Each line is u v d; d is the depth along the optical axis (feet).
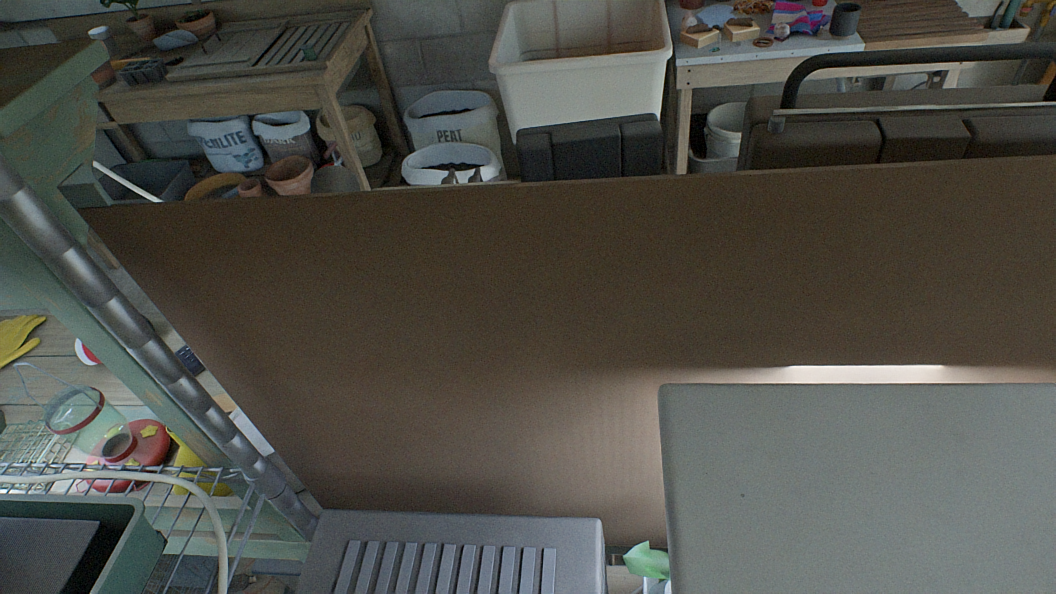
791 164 1.572
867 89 8.358
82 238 1.804
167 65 7.526
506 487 2.385
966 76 8.108
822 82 8.346
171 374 1.731
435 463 2.294
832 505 1.314
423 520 2.023
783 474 1.377
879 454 1.382
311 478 2.486
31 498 1.933
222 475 2.551
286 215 1.453
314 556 1.984
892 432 1.415
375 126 9.500
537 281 1.537
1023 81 8.092
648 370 1.761
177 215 1.485
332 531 2.037
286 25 7.964
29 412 3.886
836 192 1.266
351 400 2.026
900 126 1.506
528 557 1.887
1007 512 1.258
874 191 1.256
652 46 7.684
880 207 1.283
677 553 1.288
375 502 2.600
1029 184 1.212
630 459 2.140
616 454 2.124
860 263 1.399
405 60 8.667
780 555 1.256
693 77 6.653
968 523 1.253
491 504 2.509
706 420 1.500
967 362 1.611
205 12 8.185
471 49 8.460
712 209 1.326
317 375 1.936
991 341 1.545
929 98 1.577
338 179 2.290
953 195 1.246
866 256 1.382
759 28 6.521
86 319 1.837
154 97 7.120
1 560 1.828
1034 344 1.539
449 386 1.913
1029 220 1.273
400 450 2.245
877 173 1.225
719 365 1.715
